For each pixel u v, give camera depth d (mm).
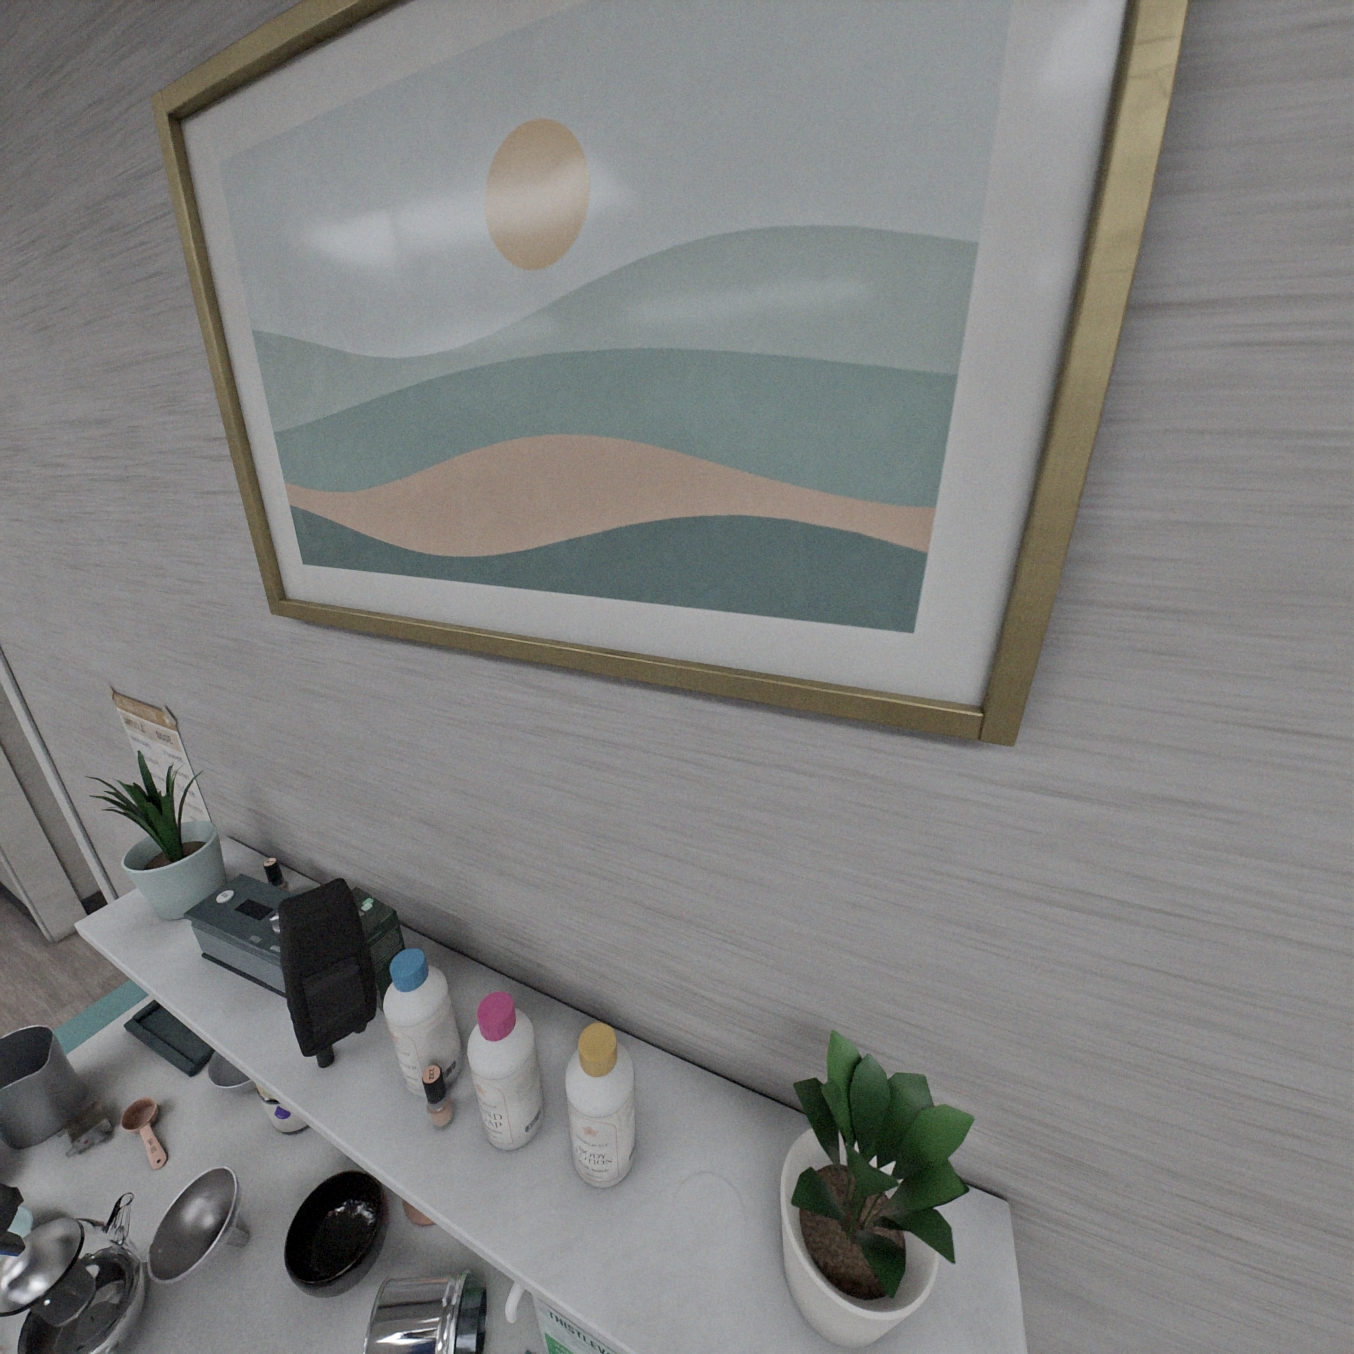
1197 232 201
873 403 260
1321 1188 295
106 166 456
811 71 227
